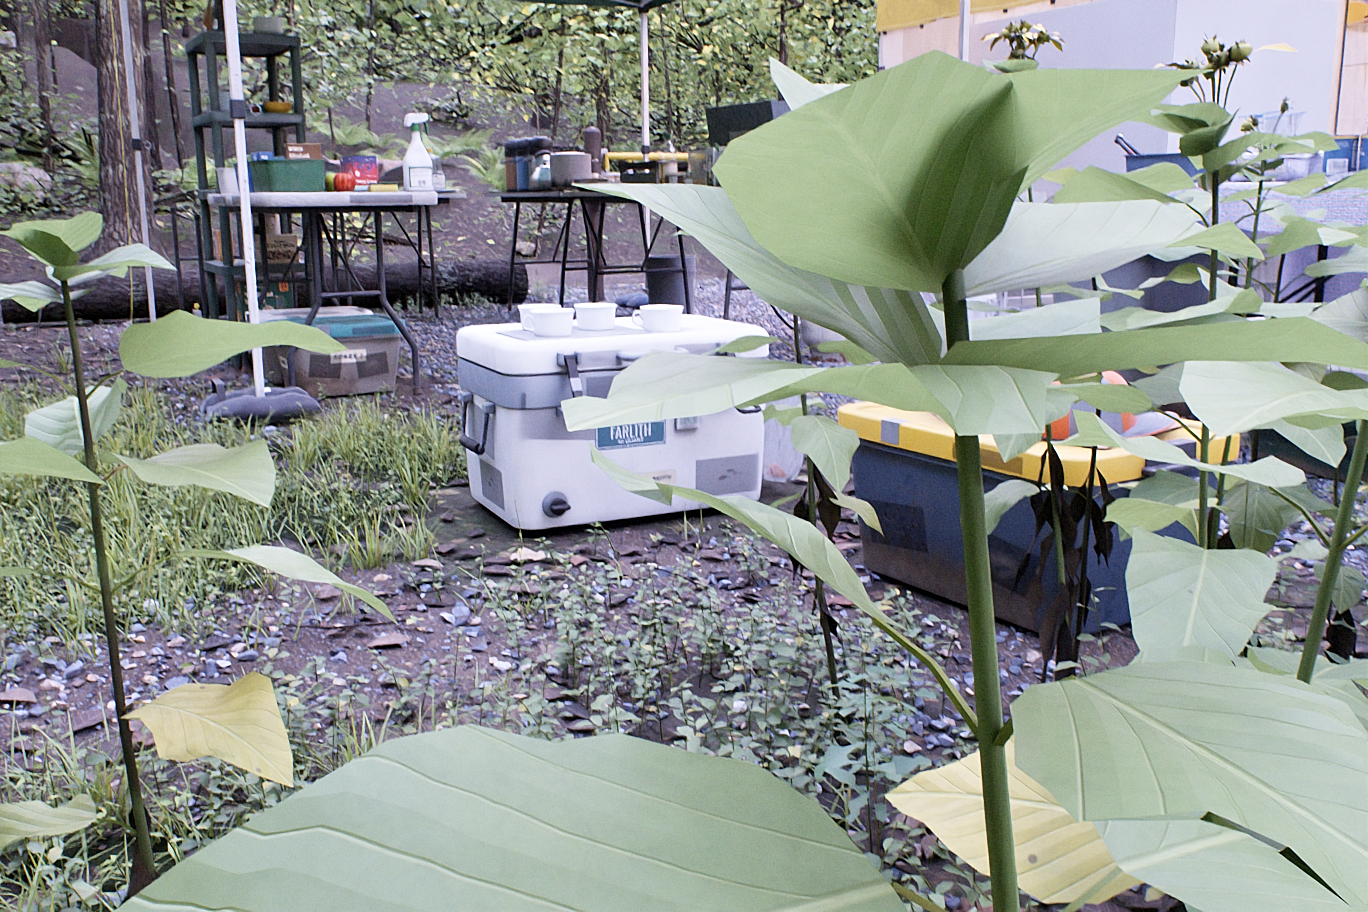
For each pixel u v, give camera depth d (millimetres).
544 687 1740
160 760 1526
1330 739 200
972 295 244
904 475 2295
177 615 2249
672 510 2869
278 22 5387
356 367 4672
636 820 244
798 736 1598
